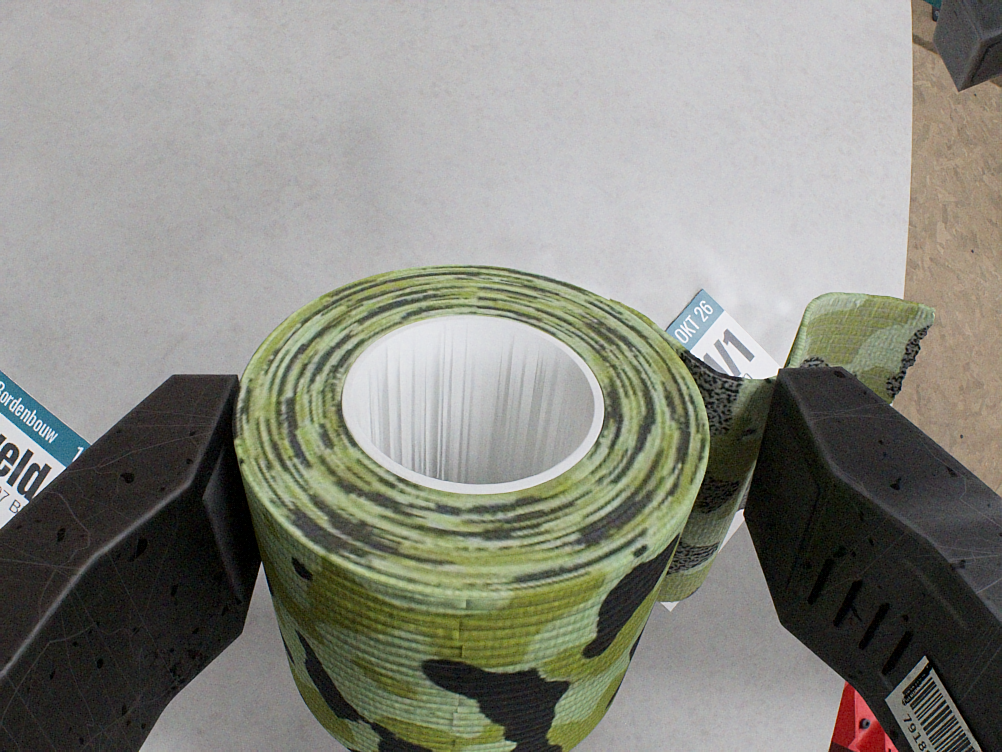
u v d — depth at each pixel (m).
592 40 0.311
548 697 0.087
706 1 0.326
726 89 0.318
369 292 0.105
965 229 1.411
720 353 0.292
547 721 0.092
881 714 0.078
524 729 0.091
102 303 0.261
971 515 0.071
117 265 0.264
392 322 0.100
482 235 0.288
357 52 0.294
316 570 0.074
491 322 0.101
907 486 0.075
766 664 0.276
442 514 0.077
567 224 0.294
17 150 0.265
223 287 0.269
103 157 0.270
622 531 0.077
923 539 0.069
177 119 0.277
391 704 0.087
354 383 0.091
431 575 0.071
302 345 0.095
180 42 0.283
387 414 0.105
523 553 0.074
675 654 0.271
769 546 0.096
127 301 0.263
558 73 0.306
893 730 0.076
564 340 0.100
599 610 0.078
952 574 0.066
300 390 0.089
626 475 0.082
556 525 0.077
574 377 0.097
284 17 0.292
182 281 0.267
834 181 0.319
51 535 0.070
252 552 0.096
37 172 0.265
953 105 1.469
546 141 0.299
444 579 0.071
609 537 0.076
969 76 0.090
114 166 0.270
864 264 0.313
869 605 0.078
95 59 0.276
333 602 0.076
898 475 0.077
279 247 0.275
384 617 0.074
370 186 0.285
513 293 0.107
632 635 0.092
